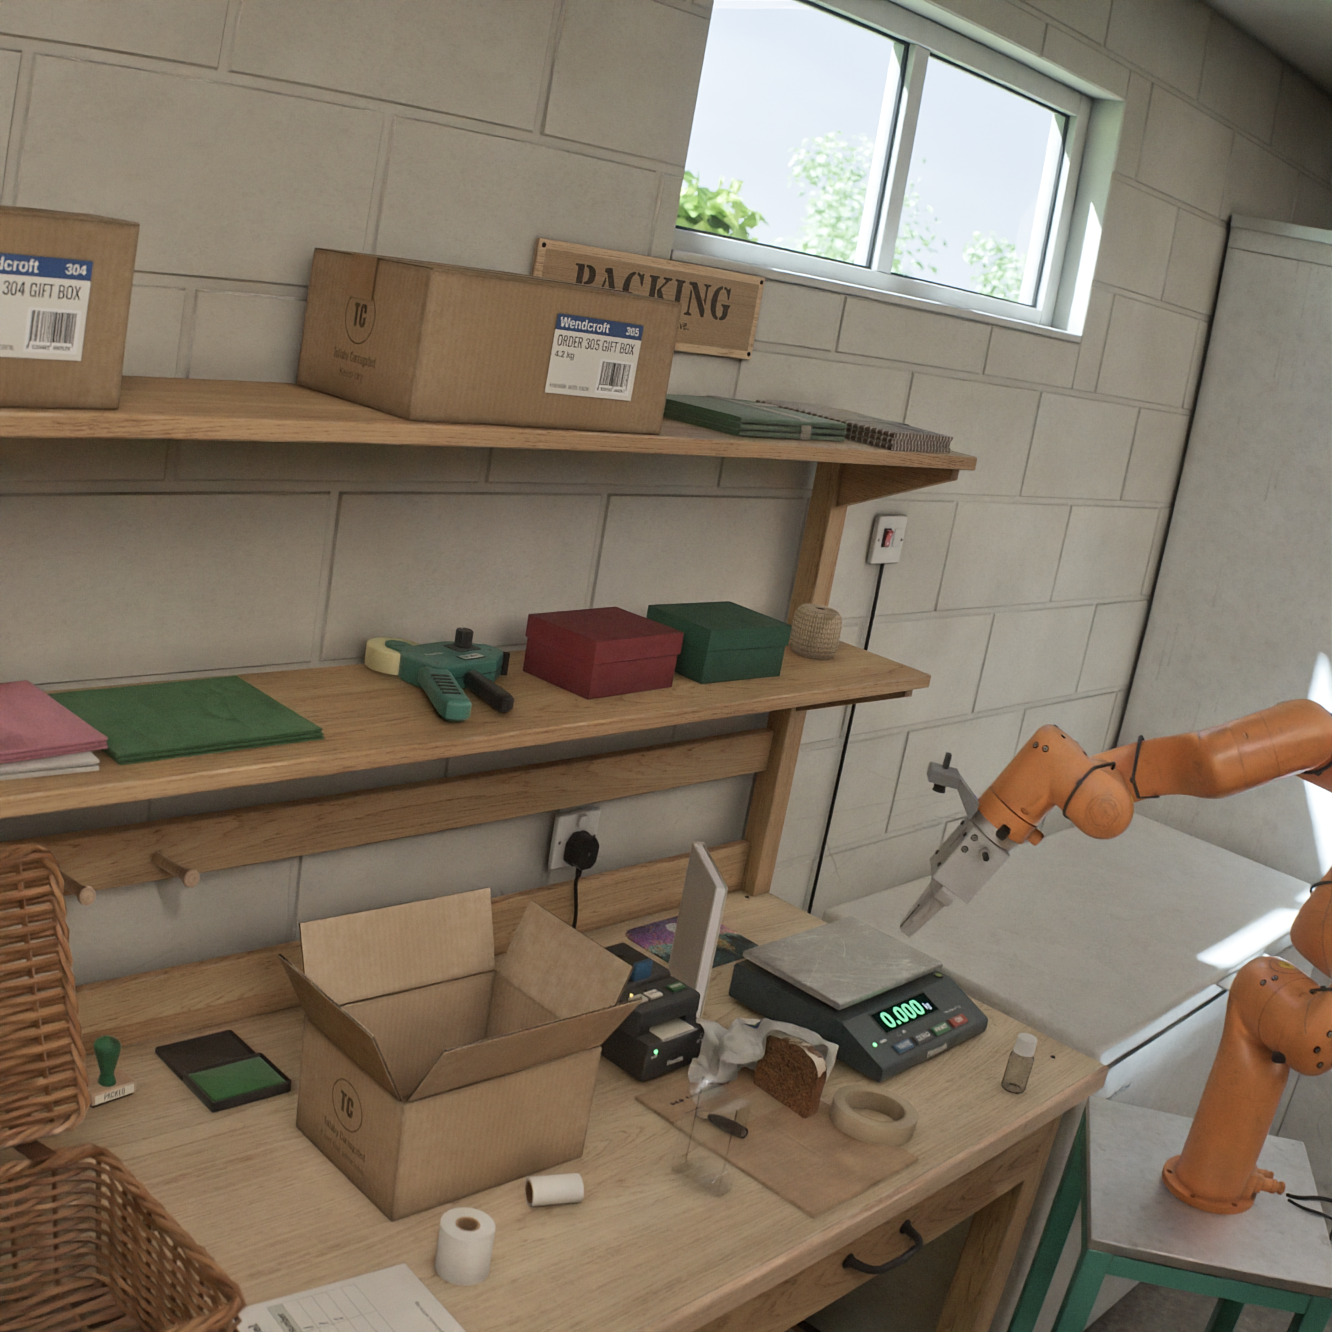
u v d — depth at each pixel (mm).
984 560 2844
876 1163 1739
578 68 1804
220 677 1627
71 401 1200
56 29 1324
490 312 1485
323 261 1564
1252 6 2823
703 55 1946
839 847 2779
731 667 2022
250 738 1464
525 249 1836
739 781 2485
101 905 1668
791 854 2663
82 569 1534
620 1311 1405
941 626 2799
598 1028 1571
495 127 1748
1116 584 3299
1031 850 3058
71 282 1165
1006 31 2415
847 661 2255
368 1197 1509
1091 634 3277
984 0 2347
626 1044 1852
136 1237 1217
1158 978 2510
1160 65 2820
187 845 1681
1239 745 1642
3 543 1457
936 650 2812
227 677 1632
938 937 2548
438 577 1898
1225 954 2659
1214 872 3100
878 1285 2550
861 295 2339
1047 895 2822
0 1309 1203
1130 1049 2328
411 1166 1474
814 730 2598
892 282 2508
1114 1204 1656
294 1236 1424
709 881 1986
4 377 1148
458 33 1663
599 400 1621
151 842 1643
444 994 1712
